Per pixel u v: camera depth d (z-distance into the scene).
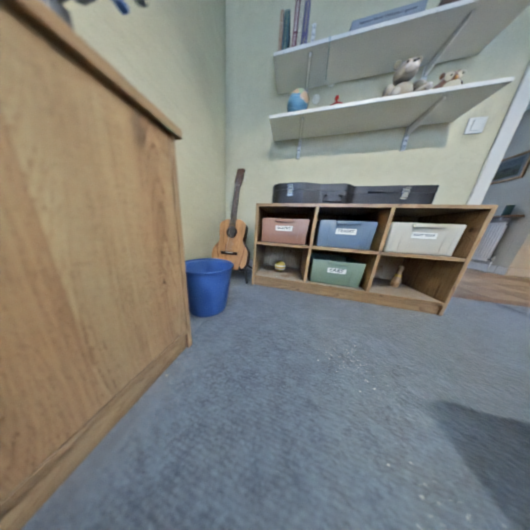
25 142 0.159
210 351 0.497
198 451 0.275
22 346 0.174
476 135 0.869
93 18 0.441
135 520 0.208
